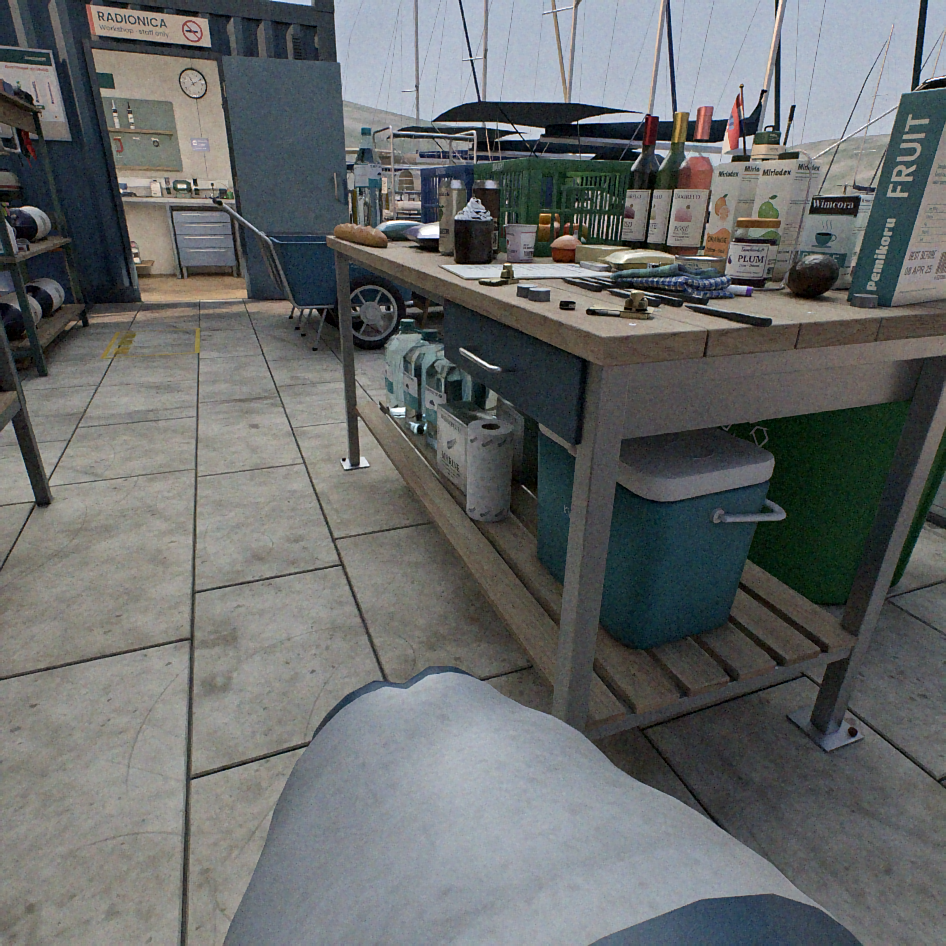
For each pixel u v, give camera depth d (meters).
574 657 0.875
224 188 7.808
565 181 1.881
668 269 0.915
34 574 1.717
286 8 5.470
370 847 0.303
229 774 1.139
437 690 0.440
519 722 0.402
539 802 0.301
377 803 0.343
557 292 0.957
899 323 0.819
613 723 0.976
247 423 2.870
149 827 1.043
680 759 1.187
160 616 1.556
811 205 1.038
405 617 1.570
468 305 1.003
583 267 1.263
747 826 1.064
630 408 0.792
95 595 1.632
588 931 0.224
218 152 7.679
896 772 1.173
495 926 0.229
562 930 0.225
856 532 1.544
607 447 0.751
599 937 0.222
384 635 1.504
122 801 1.086
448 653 1.449
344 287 2.166
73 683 1.342
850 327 0.786
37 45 4.978
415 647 1.466
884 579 1.100
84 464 2.409
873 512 1.520
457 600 1.640
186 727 1.239
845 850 1.030
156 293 6.431
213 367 3.777
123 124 7.219
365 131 1.937
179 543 1.880
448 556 1.840
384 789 0.351
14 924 0.906
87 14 5.041
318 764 0.424
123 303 5.826
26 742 1.199
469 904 0.244
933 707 1.326
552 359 0.793
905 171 0.825
